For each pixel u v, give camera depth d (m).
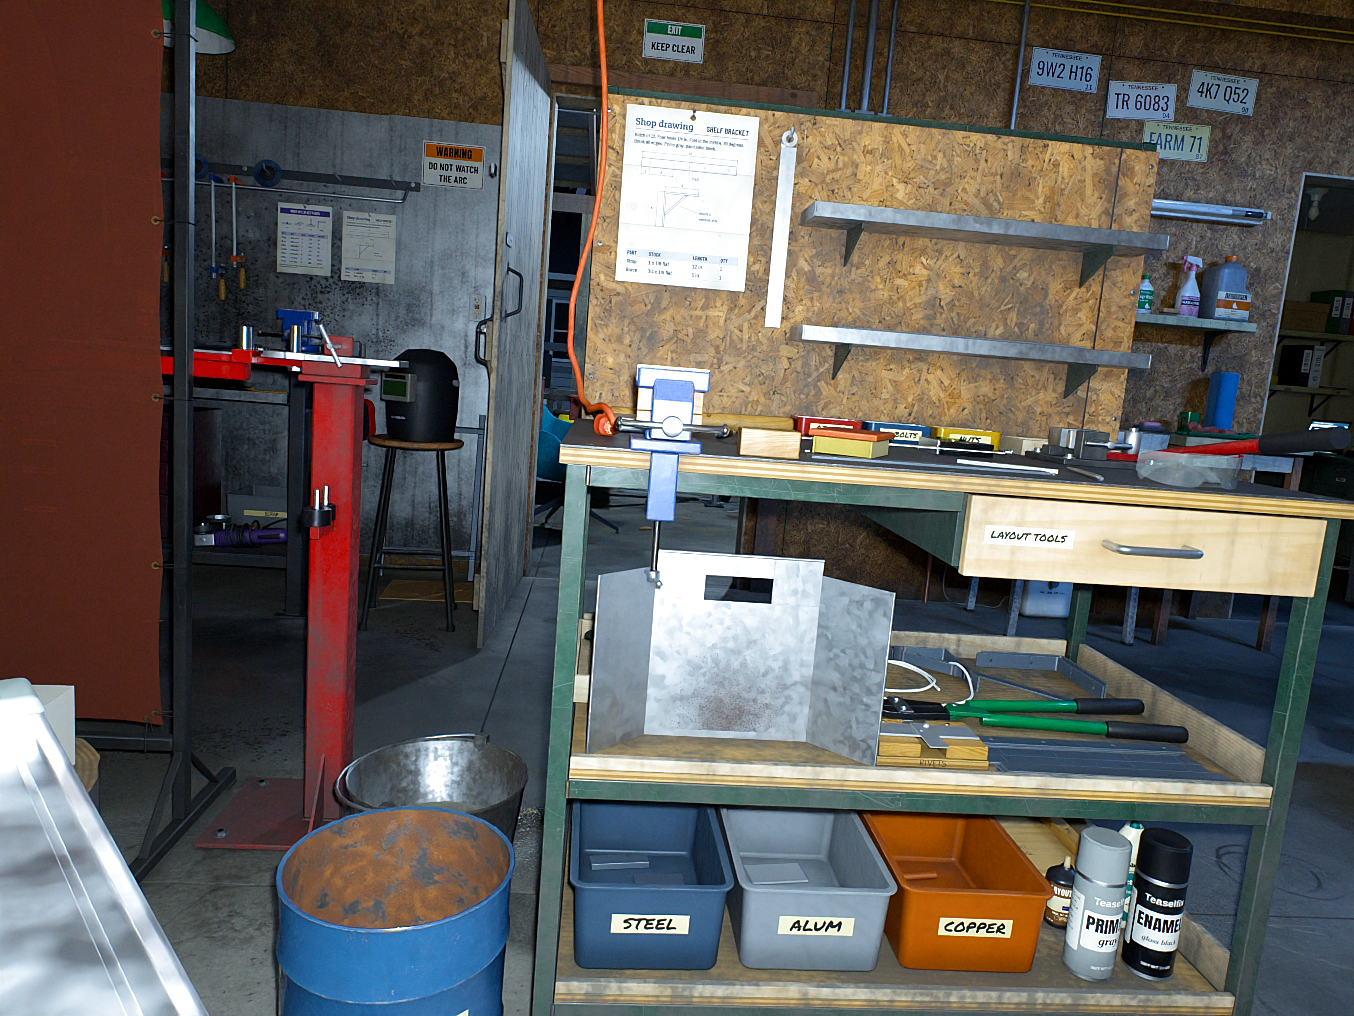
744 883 1.185
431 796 1.628
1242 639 3.954
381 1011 0.987
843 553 4.137
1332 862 2.003
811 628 1.210
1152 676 3.296
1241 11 3.922
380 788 1.566
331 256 3.783
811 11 3.789
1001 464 1.192
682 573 1.186
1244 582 1.110
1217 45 3.935
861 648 1.169
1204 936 1.296
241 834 1.744
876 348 1.556
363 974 0.978
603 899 1.162
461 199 3.789
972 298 1.562
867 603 1.160
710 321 1.534
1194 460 3.637
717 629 1.200
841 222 1.456
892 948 1.266
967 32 3.848
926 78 3.863
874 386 1.571
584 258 1.464
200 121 3.670
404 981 0.988
